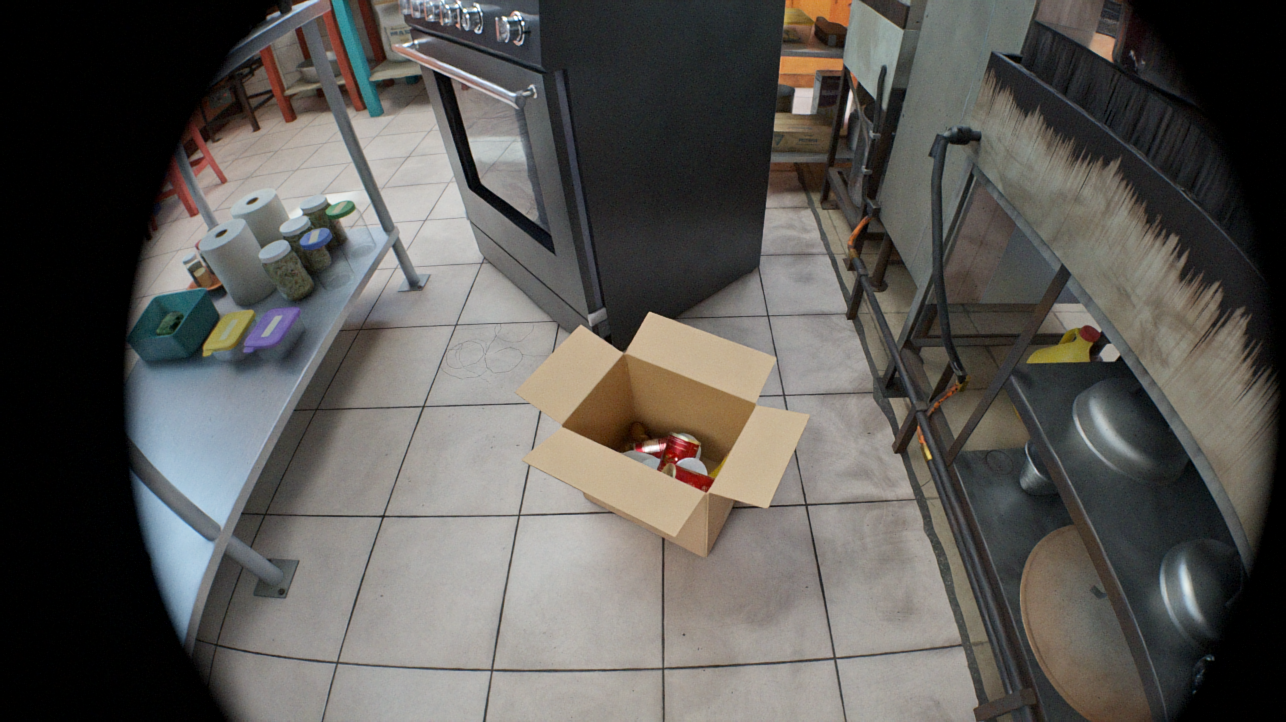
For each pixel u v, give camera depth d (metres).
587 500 1.153
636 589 1.021
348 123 1.261
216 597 0.958
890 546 1.083
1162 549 0.613
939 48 1.070
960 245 1.108
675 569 1.049
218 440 0.979
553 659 0.928
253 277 1.255
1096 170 0.586
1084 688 0.727
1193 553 0.565
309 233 1.246
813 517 1.129
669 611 0.992
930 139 1.159
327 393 1.360
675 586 1.025
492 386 1.381
